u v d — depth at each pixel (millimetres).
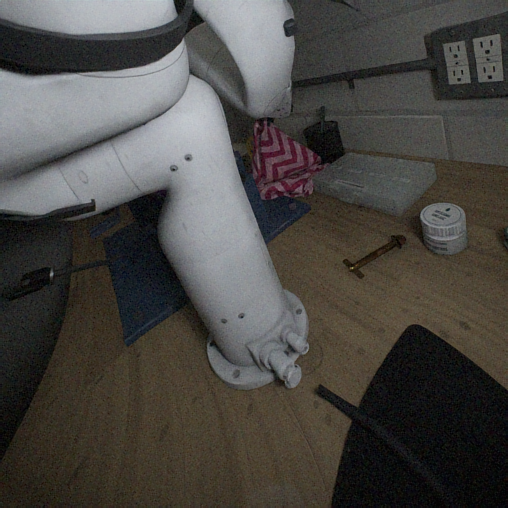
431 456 223
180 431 278
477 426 229
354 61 653
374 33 587
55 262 910
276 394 270
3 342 883
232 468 248
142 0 115
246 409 269
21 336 897
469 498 215
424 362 256
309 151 663
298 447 241
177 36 138
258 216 545
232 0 226
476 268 326
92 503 282
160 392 311
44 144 137
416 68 529
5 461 346
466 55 432
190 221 239
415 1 497
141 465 278
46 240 893
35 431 350
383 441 225
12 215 190
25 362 913
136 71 134
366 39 607
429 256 366
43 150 140
